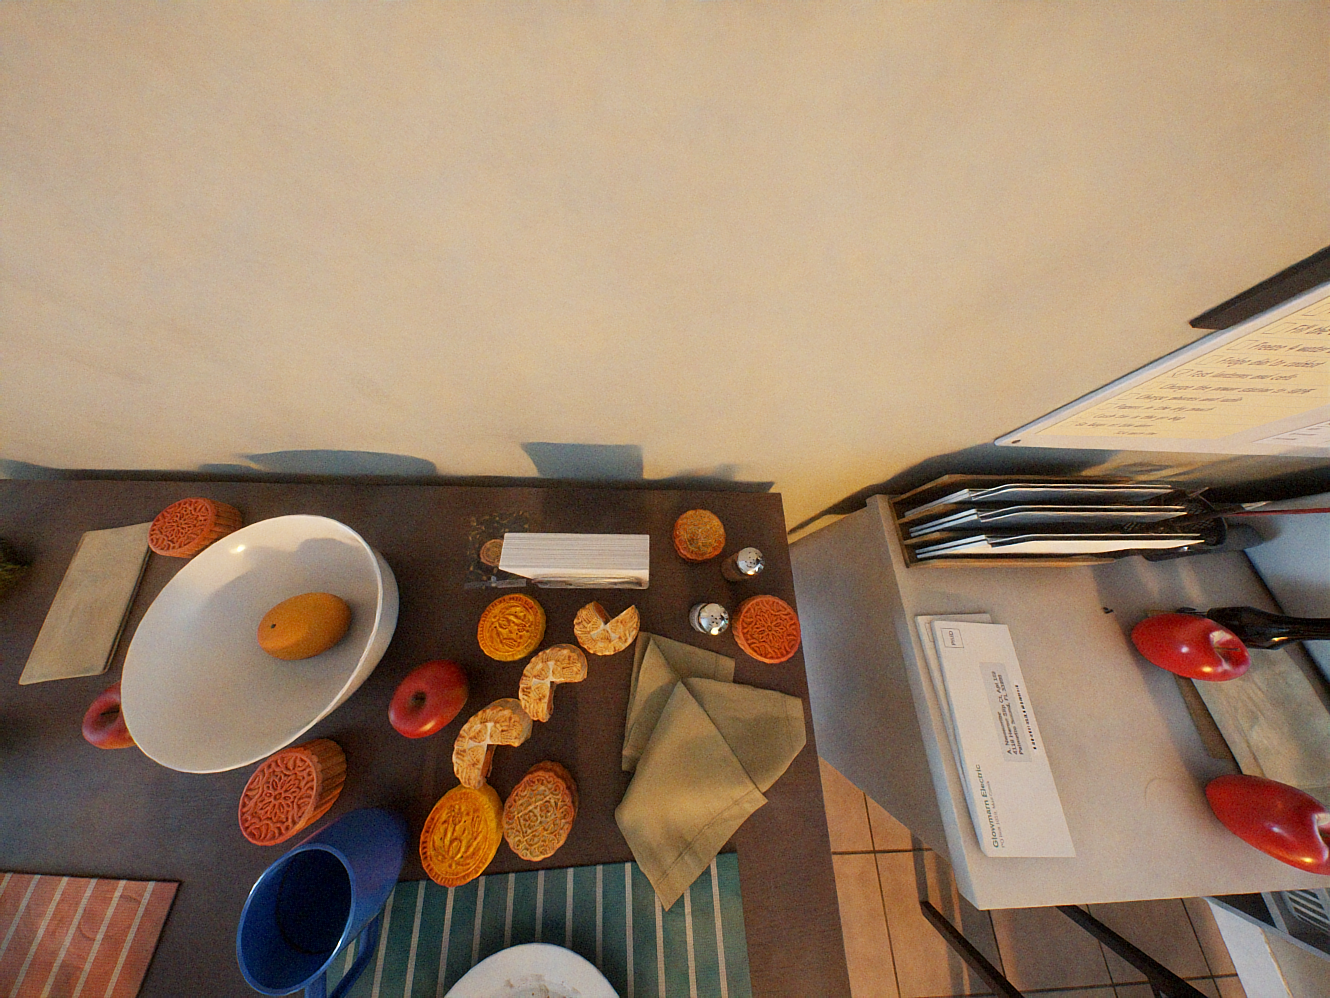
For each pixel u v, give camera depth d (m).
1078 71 0.118
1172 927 0.891
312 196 0.153
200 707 0.311
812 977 0.305
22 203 0.151
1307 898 0.663
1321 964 0.755
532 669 0.356
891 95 0.124
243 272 0.188
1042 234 0.170
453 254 0.180
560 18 0.107
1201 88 0.121
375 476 0.481
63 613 0.374
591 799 0.345
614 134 0.135
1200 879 0.346
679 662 0.395
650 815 0.335
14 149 0.133
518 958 0.284
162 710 0.293
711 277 0.194
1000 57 0.115
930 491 0.433
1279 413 0.306
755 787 0.343
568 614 0.410
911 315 0.219
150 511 0.427
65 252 0.174
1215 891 0.343
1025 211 0.161
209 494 0.440
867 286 0.199
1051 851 0.342
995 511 0.356
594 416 0.333
